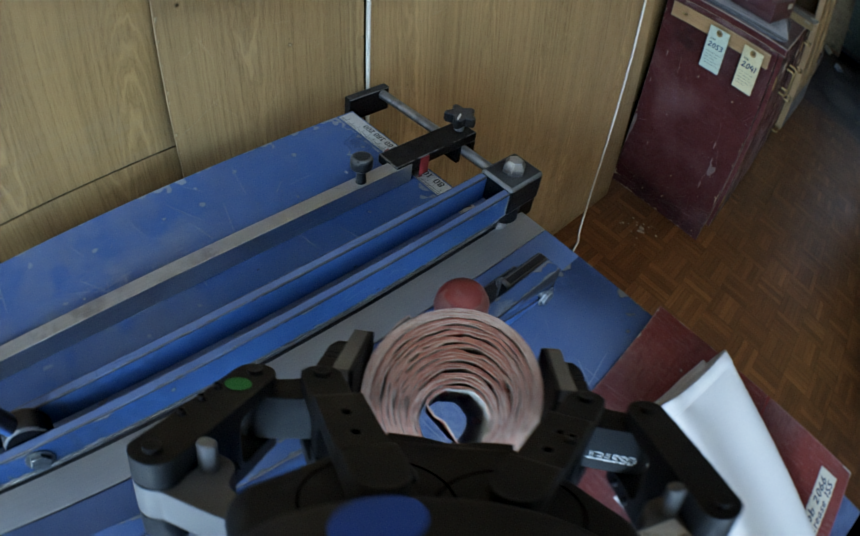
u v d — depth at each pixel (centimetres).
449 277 46.0
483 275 46.3
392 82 82.1
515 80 103.0
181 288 43.1
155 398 30.1
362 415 11.5
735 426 27.4
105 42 51.2
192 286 43.9
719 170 141.0
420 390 16.2
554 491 8.9
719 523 7.2
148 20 53.2
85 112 54.2
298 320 35.2
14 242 55.7
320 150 58.9
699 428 26.6
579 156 141.9
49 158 53.9
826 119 251.6
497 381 16.1
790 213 171.9
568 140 132.2
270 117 71.0
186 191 53.0
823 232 163.5
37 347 35.5
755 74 115.8
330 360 16.6
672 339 40.6
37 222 56.8
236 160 57.1
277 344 35.3
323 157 58.0
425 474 10.1
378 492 8.4
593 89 127.8
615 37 122.5
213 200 52.2
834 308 131.8
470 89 95.3
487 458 10.7
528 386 15.9
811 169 200.3
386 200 53.2
